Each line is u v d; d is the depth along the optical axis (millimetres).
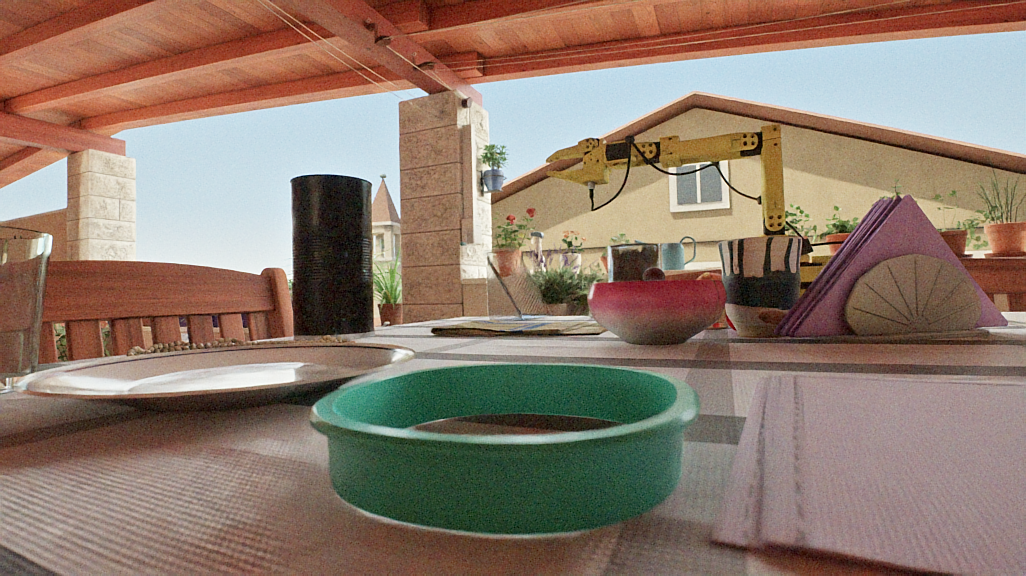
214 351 344
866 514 99
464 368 204
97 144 4964
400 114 3196
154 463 151
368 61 3263
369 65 3328
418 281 3136
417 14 2459
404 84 3336
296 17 2707
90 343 675
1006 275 1155
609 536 101
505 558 93
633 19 2557
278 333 954
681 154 681
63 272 660
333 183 581
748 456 143
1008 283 1150
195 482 135
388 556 95
